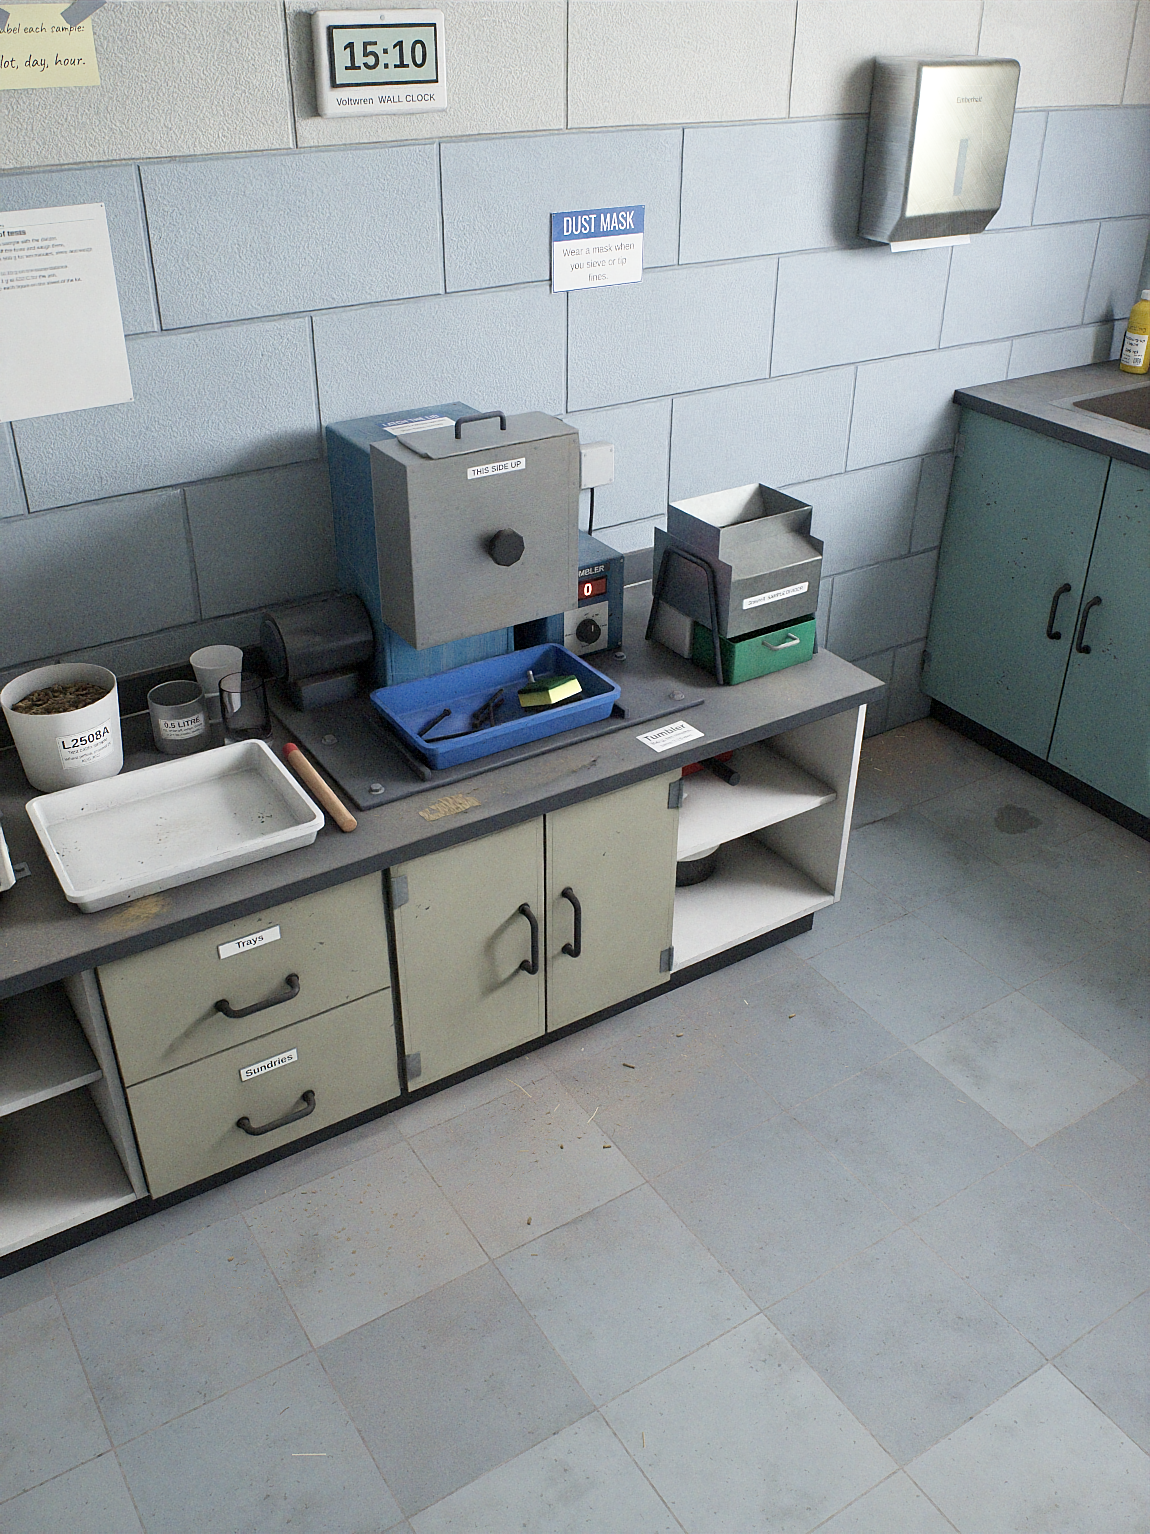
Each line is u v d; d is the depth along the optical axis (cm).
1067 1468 177.9
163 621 227.4
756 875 276.1
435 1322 197.8
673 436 269.8
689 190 246.1
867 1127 232.0
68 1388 187.2
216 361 212.5
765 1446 181.0
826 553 309.3
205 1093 200.2
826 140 257.8
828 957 271.9
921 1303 200.9
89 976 181.8
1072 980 265.8
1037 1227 213.2
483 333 236.3
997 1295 202.1
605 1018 255.2
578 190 233.8
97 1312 198.3
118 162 191.5
